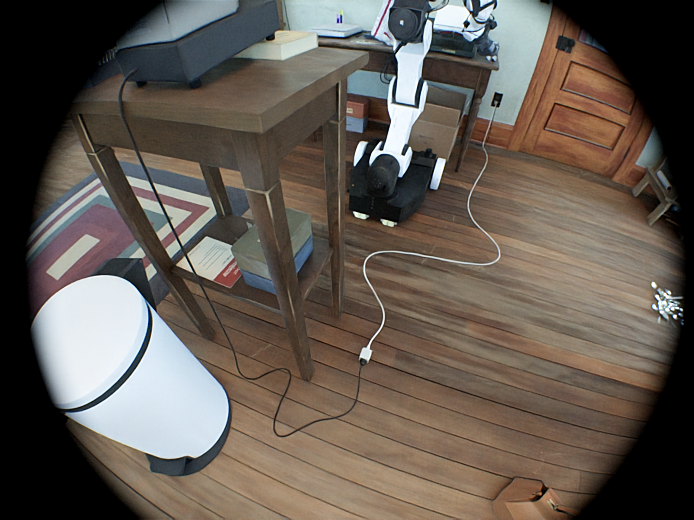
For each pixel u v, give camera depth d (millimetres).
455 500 815
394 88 1466
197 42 338
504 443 928
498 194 1933
